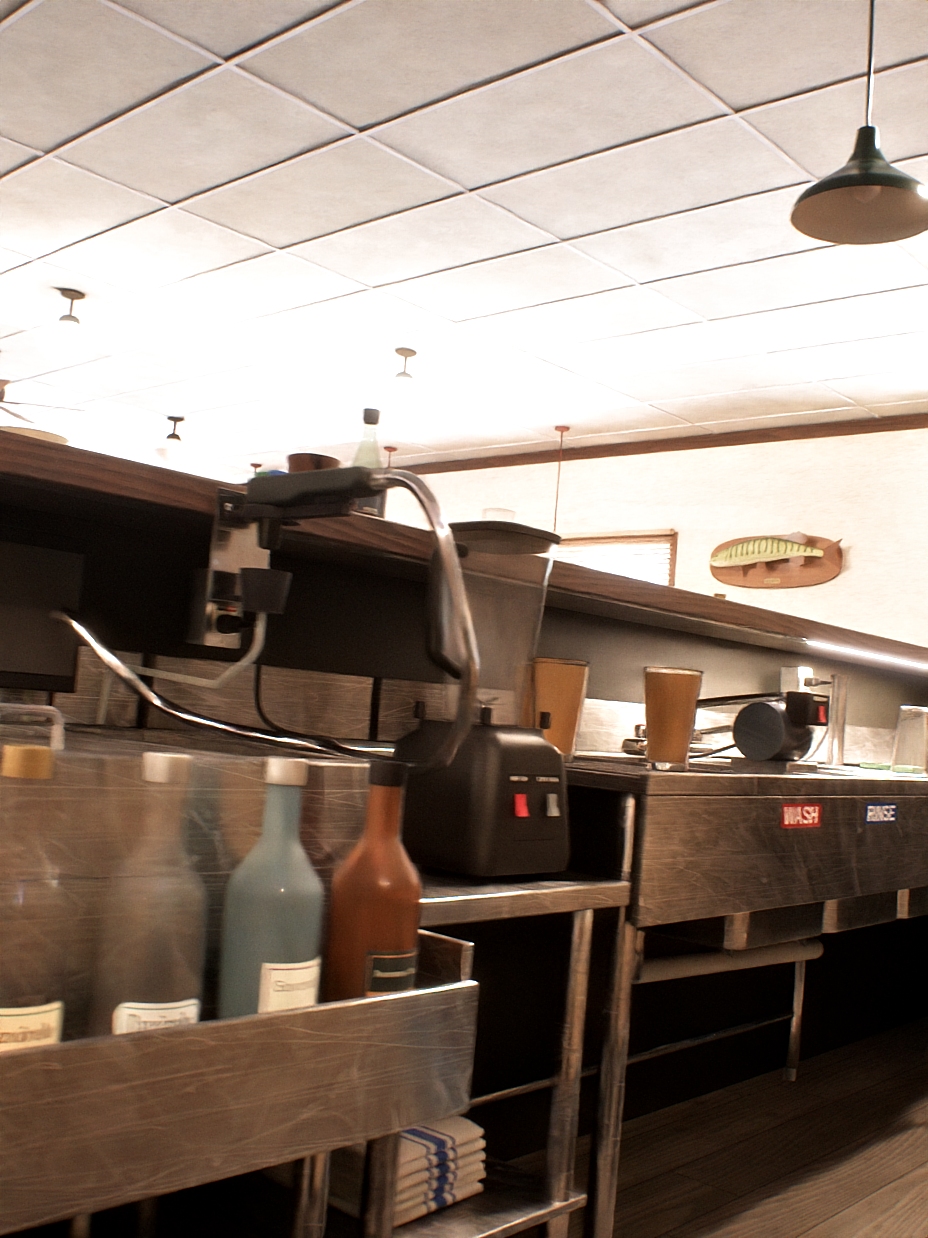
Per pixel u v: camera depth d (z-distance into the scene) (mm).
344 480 1241
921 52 3596
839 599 7874
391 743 1854
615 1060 1586
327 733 1840
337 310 6585
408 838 1472
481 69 3943
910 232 2680
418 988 1106
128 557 1619
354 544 1513
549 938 2288
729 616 2172
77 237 5769
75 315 7023
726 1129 2474
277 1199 1438
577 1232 1914
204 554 1709
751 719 2056
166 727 1631
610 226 5142
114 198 5261
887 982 3429
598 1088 1593
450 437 9491
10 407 9669
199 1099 917
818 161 4373
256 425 9629
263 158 4750
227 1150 937
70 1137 837
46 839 954
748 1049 2849
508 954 2201
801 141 4235
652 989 2546
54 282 6468
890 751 3342
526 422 8789
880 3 3370
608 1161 1576
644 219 5038
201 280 6264
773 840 1815
